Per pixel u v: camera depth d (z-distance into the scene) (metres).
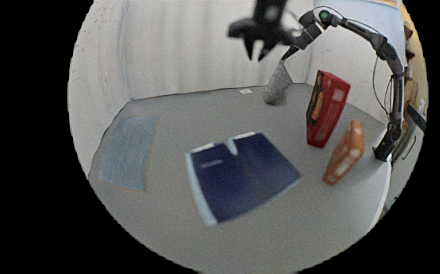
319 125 0.266
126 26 0.257
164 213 0.080
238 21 0.188
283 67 0.482
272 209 0.133
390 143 0.123
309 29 0.351
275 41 0.212
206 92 0.622
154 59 0.440
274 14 0.135
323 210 0.104
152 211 0.069
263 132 0.353
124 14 0.199
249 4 0.537
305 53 0.918
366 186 0.101
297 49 0.437
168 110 0.405
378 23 0.255
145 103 0.421
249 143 0.294
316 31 0.336
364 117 0.447
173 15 0.395
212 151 0.253
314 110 0.335
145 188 0.107
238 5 0.521
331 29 0.675
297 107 0.536
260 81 0.801
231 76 0.694
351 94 0.626
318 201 0.129
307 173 0.206
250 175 0.202
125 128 0.230
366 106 0.507
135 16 0.265
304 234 0.066
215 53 0.591
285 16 0.672
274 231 0.087
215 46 0.574
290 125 0.394
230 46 0.616
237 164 0.227
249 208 0.132
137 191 0.087
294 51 0.447
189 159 0.219
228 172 0.204
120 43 0.269
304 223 0.090
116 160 0.112
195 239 0.054
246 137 0.315
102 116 0.158
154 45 0.410
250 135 0.325
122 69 0.322
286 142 0.312
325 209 0.105
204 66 0.591
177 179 0.165
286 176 0.198
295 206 0.132
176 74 0.538
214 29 0.529
